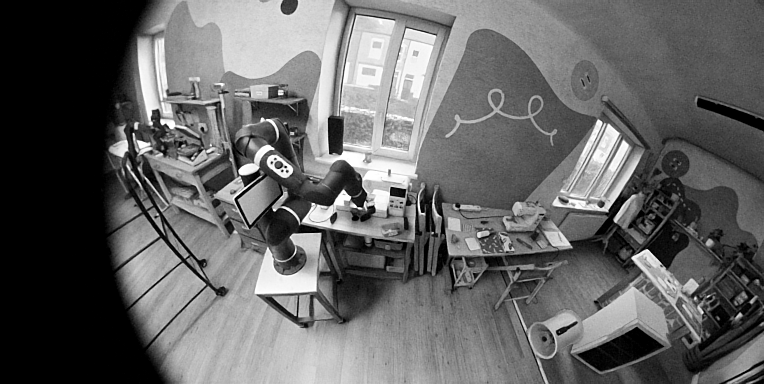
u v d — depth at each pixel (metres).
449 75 1.107
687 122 1.283
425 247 1.899
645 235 2.207
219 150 0.612
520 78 1.206
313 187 0.442
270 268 0.504
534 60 1.138
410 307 1.224
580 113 1.473
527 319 1.371
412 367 0.785
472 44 1.012
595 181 2.526
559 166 1.780
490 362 0.940
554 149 1.641
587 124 1.560
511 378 0.825
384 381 0.630
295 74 0.791
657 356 0.774
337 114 1.253
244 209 0.316
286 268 0.548
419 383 0.691
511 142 1.501
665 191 1.983
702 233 1.279
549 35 1.032
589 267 2.300
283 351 0.462
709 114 0.786
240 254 0.758
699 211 1.407
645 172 2.302
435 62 1.217
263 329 0.483
